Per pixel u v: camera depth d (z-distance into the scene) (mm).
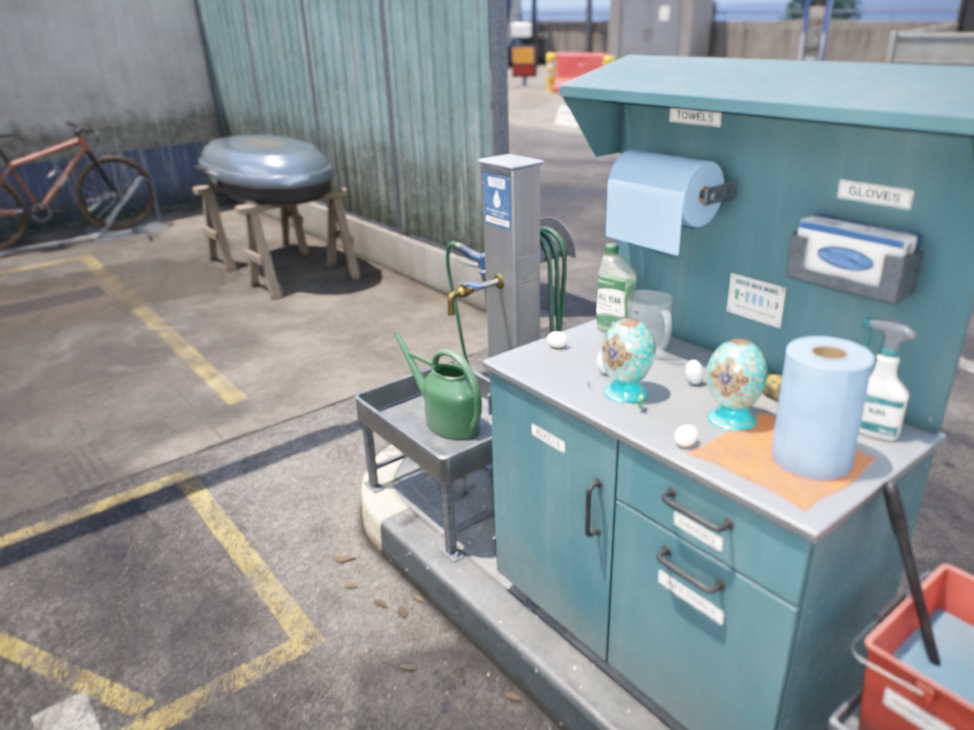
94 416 3675
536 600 2118
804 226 1575
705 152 1800
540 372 1881
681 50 19724
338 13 5164
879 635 1371
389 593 2500
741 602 1487
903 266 1433
